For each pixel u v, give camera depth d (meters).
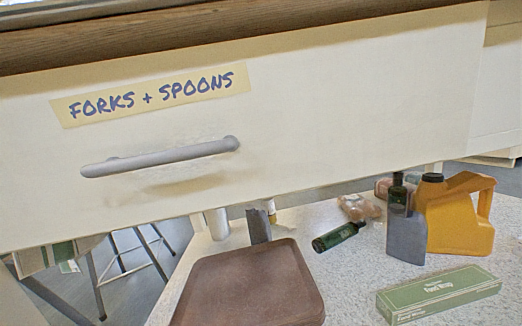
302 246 0.720
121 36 0.119
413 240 0.518
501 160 1.586
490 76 0.184
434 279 0.439
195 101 0.143
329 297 0.494
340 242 0.671
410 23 0.145
